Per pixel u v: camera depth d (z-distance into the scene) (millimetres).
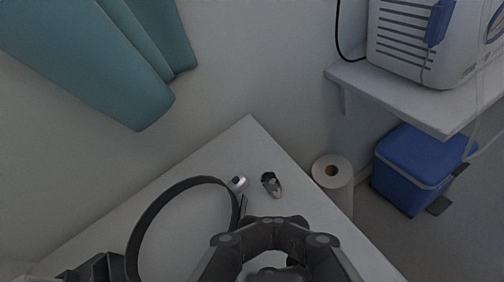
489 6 251
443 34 318
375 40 431
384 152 827
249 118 469
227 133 465
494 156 1006
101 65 206
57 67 209
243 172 393
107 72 212
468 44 314
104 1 211
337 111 677
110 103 246
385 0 365
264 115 534
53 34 182
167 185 438
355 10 481
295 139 656
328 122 689
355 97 680
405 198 893
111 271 312
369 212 1048
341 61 534
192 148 485
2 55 262
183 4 321
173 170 456
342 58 510
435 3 308
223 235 124
